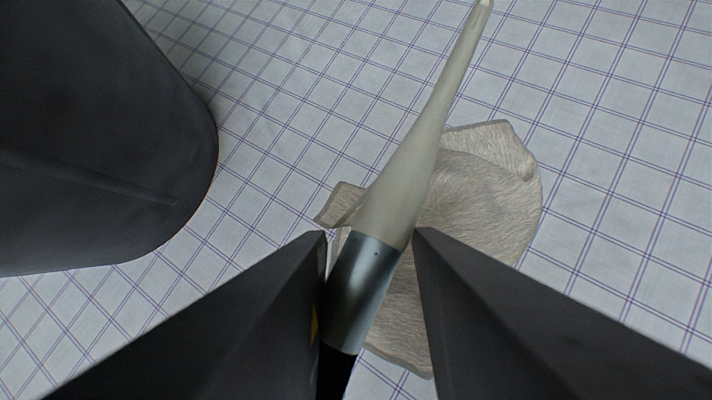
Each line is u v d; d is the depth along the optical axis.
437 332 0.067
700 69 0.212
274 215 0.239
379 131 0.245
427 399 0.181
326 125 0.257
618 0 0.242
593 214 0.196
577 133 0.214
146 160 0.183
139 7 0.362
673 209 0.188
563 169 0.208
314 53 0.286
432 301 0.071
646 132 0.205
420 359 0.177
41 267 0.180
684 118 0.204
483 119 0.231
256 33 0.309
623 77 0.221
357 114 0.255
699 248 0.179
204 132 0.245
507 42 0.249
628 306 0.177
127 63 0.162
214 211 0.251
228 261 0.234
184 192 0.229
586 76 0.226
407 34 0.272
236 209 0.248
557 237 0.195
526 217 0.188
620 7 0.239
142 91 0.173
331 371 0.082
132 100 0.165
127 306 0.239
